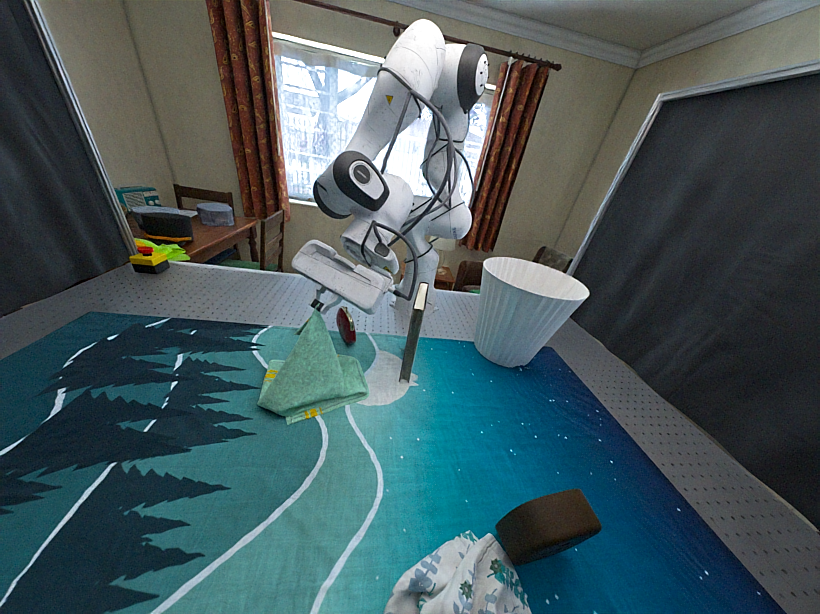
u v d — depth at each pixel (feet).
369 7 5.702
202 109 6.416
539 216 8.410
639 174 2.943
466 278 8.077
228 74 5.716
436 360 2.441
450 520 1.354
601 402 2.319
